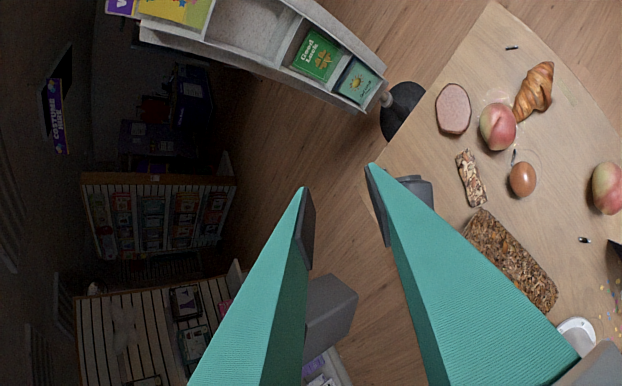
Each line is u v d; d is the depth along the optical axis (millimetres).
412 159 527
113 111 3807
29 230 1047
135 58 3459
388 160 576
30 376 573
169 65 4079
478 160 408
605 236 190
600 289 189
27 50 696
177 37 427
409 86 1342
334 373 1717
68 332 1593
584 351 159
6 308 515
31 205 1108
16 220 774
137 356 1229
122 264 3580
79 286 2507
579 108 227
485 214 355
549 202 292
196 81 4177
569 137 251
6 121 593
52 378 902
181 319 1583
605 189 169
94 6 2134
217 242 3946
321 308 1437
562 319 250
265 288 50
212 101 4184
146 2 321
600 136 195
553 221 284
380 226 71
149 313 1487
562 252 266
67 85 1745
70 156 2323
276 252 61
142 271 3831
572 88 233
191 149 5080
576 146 241
